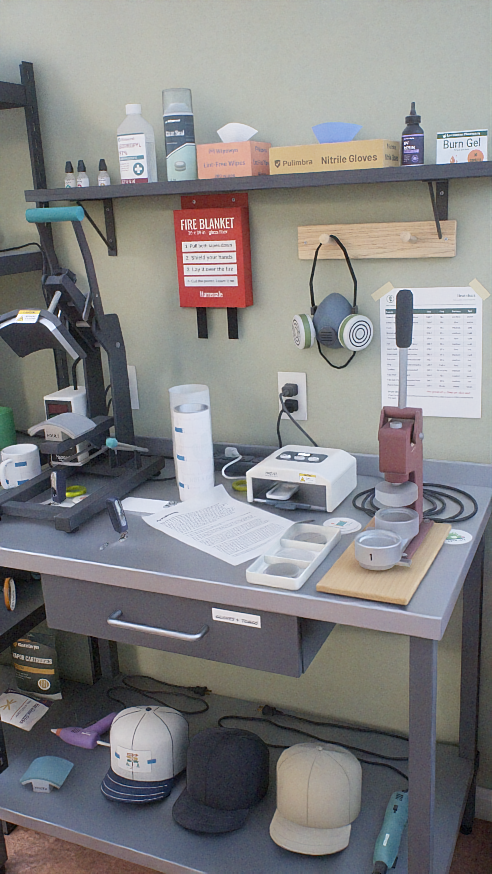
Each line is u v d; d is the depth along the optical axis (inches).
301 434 75.35
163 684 88.05
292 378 73.91
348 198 67.46
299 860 63.77
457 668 75.62
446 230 64.41
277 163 63.43
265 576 52.48
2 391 88.58
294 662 53.45
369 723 81.33
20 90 73.68
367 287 68.93
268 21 66.06
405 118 60.47
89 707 84.66
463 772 72.46
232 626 54.69
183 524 63.43
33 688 91.72
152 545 59.94
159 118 72.25
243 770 67.78
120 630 58.92
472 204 63.67
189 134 67.72
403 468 54.29
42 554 59.41
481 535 61.81
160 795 70.79
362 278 68.88
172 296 76.77
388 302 68.53
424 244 65.40
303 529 60.39
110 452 72.95
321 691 82.61
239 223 70.14
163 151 72.99
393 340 69.28
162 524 63.61
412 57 62.44
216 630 55.34
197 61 69.39
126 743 71.71
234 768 67.61
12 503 65.96
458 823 66.79
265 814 68.71
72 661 95.92
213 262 72.15
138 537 61.51
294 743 77.45
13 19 75.35
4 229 82.43
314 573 54.17
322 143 63.95
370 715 81.01
